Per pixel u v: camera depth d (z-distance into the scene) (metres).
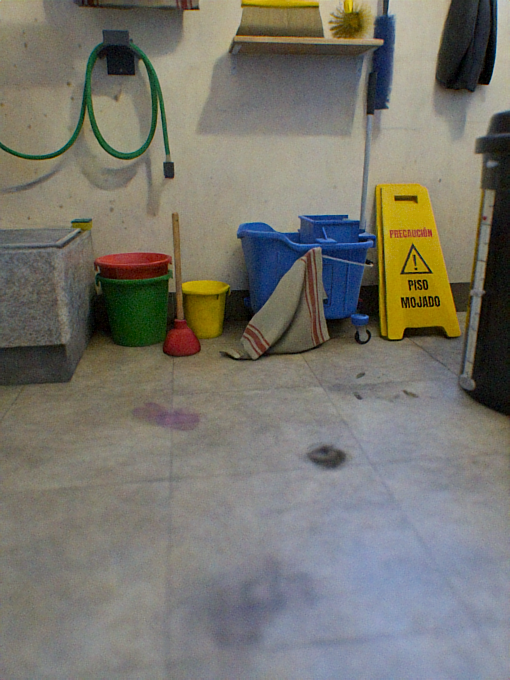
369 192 2.258
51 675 0.731
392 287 2.120
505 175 1.348
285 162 2.174
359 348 2.008
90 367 1.831
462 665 0.743
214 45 2.007
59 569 0.921
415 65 2.124
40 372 1.686
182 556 0.950
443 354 1.941
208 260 2.257
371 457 1.267
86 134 2.044
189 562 0.936
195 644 0.776
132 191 2.130
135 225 2.172
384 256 2.147
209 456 1.274
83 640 0.784
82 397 1.597
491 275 1.441
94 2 1.828
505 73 2.180
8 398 1.592
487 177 1.430
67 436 1.369
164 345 1.956
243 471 1.212
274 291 1.918
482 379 1.518
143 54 1.910
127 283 1.912
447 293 2.142
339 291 1.989
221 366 1.836
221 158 2.136
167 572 0.914
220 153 2.129
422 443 1.329
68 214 2.125
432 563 0.932
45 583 0.891
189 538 0.996
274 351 1.944
